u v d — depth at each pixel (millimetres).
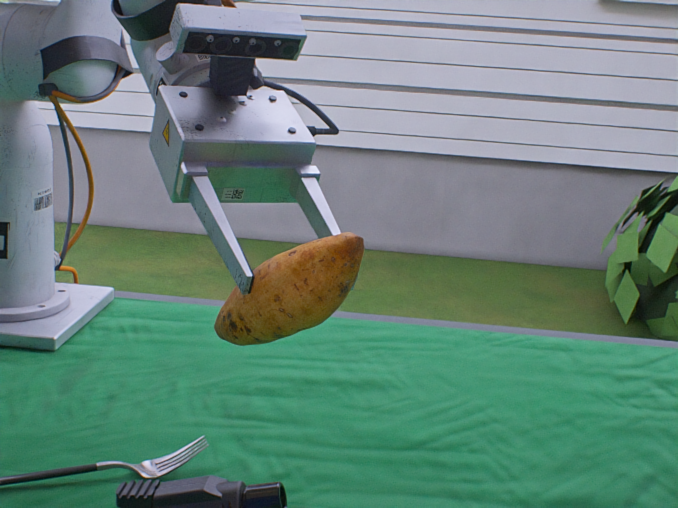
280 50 713
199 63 741
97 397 905
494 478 797
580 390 981
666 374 1034
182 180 669
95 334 1059
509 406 935
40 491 738
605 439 876
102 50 972
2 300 1044
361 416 897
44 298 1072
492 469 812
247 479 774
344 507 741
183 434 843
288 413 895
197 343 1050
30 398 895
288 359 1020
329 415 896
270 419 881
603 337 1144
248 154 693
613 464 831
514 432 881
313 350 1048
